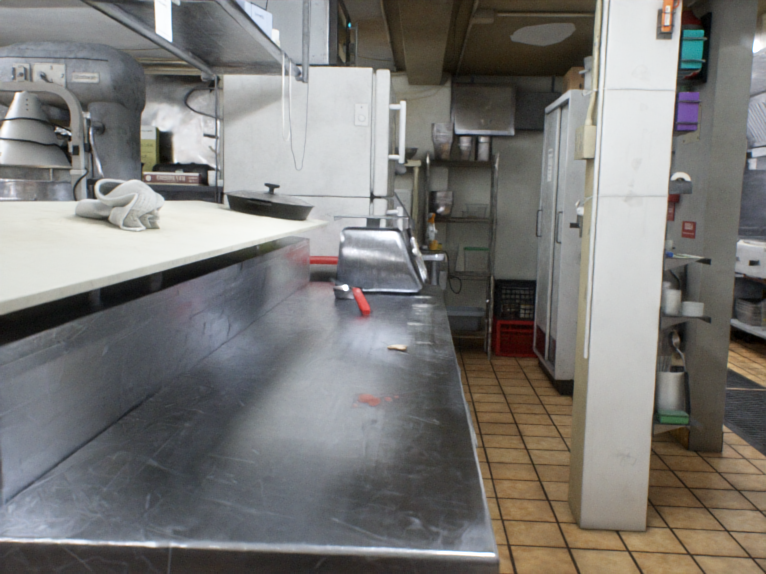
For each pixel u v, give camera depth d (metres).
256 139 2.780
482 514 0.645
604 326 2.591
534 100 5.541
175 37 2.124
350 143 2.766
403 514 0.641
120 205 1.253
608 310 2.584
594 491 2.661
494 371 5.119
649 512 2.844
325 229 2.807
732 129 3.390
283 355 1.264
